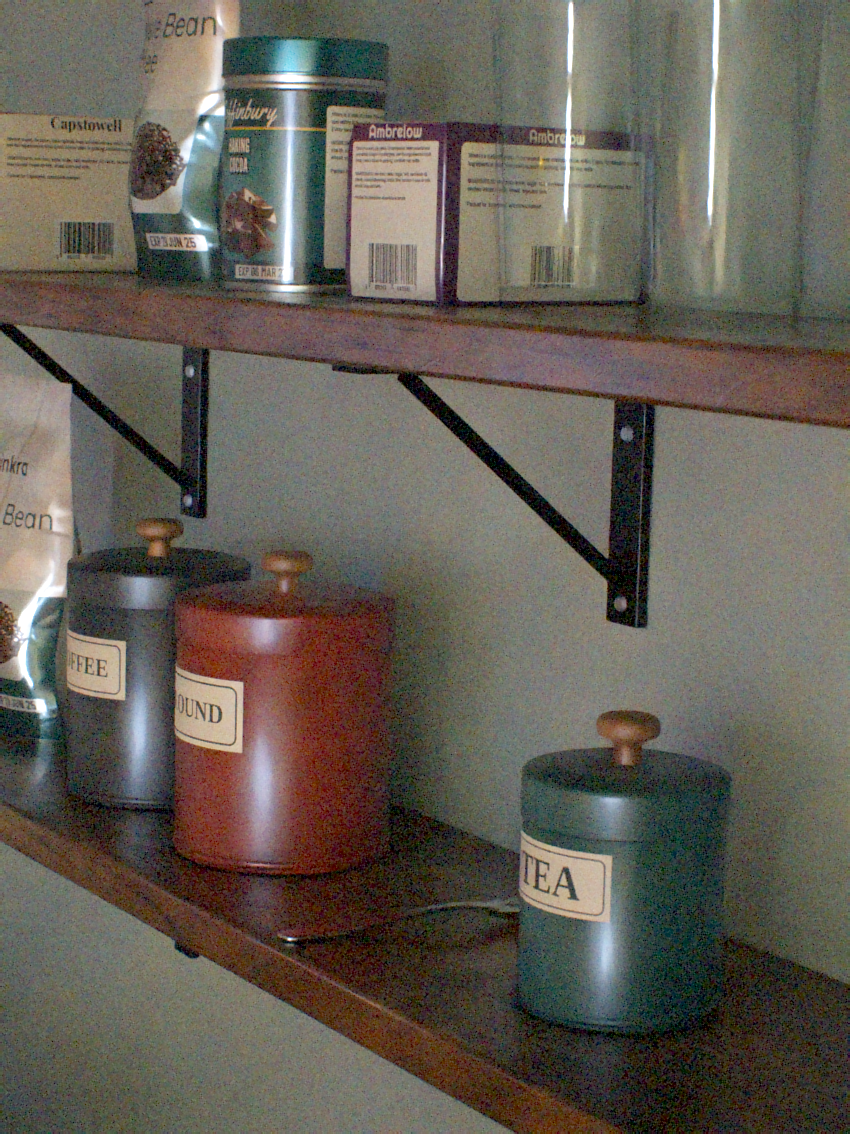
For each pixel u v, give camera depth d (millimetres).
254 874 1191
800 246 1047
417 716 1324
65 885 1725
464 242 1044
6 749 1450
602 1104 893
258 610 1176
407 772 1336
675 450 1125
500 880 1192
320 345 1013
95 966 1690
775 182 1058
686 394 815
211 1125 1556
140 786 1308
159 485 1569
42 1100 1780
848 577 1033
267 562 1212
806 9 1036
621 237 1108
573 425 1191
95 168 1417
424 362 948
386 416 1334
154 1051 1619
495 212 1054
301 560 1211
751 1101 900
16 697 1480
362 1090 1395
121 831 1266
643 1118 880
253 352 1063
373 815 1212
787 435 1060
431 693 1311
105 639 1303
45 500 1460
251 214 1169
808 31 1035
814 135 1036
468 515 1272
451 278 1041
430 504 1302
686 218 1110
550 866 973
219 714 1185
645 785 961
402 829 1286
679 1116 883
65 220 1411
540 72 1198
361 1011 1015
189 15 1276
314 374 1397
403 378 1071
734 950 1087
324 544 1397
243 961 1100
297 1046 1456
